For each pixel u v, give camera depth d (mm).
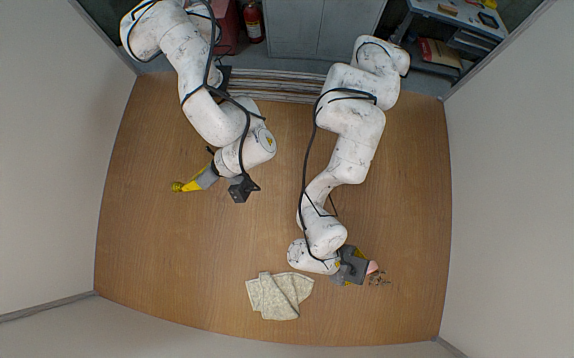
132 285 796
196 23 548
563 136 343
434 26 1706
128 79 941
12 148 409
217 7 1516
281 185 882
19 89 397
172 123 941
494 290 529
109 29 1802
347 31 1575
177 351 577
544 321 311
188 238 841
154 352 534
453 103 877
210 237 842
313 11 1409
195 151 912
